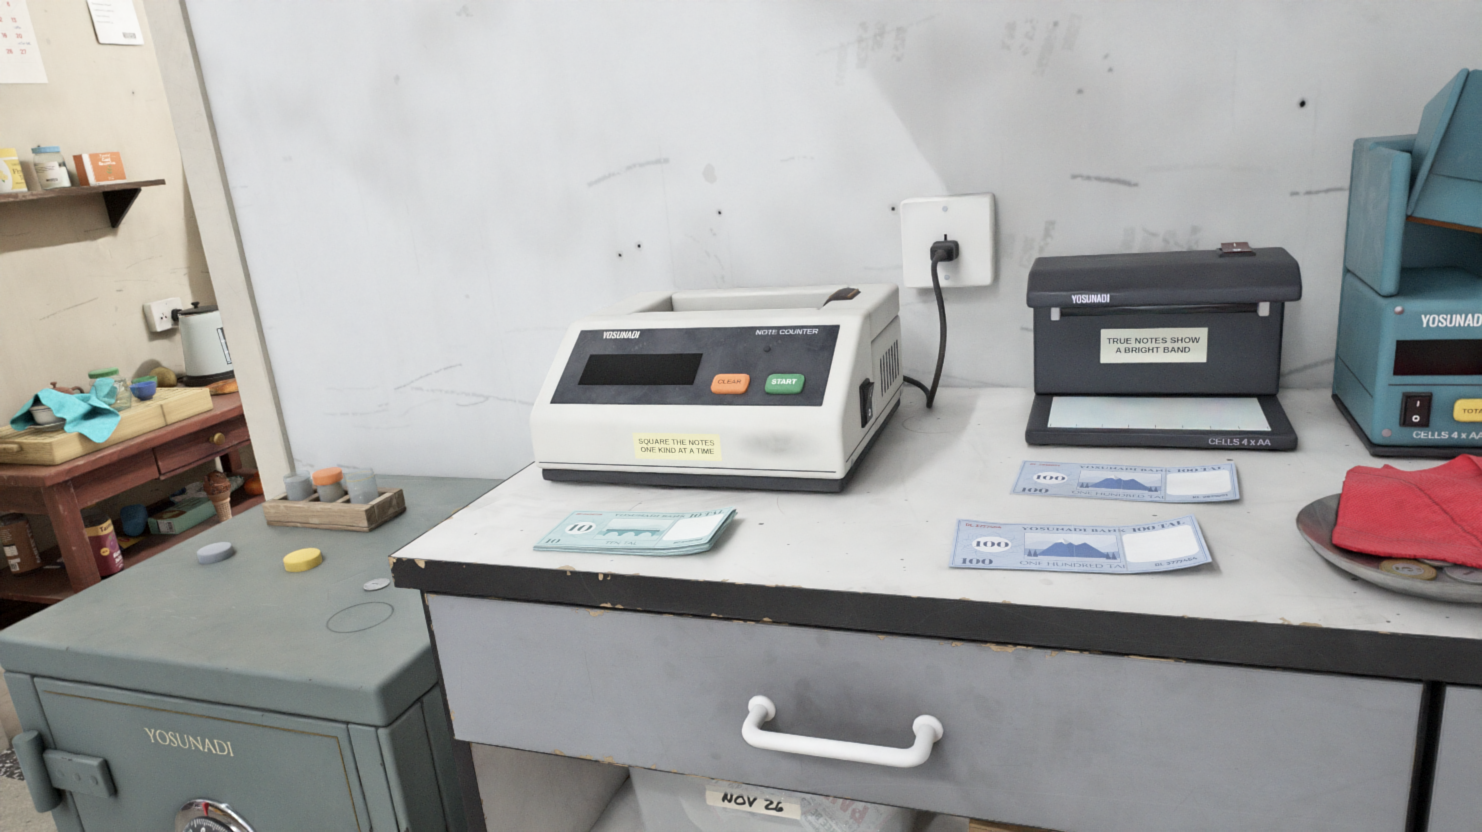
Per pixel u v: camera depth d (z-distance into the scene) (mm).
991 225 946
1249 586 570
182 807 924
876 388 847
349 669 822
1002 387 1021
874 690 630
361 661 834
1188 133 894
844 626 618
